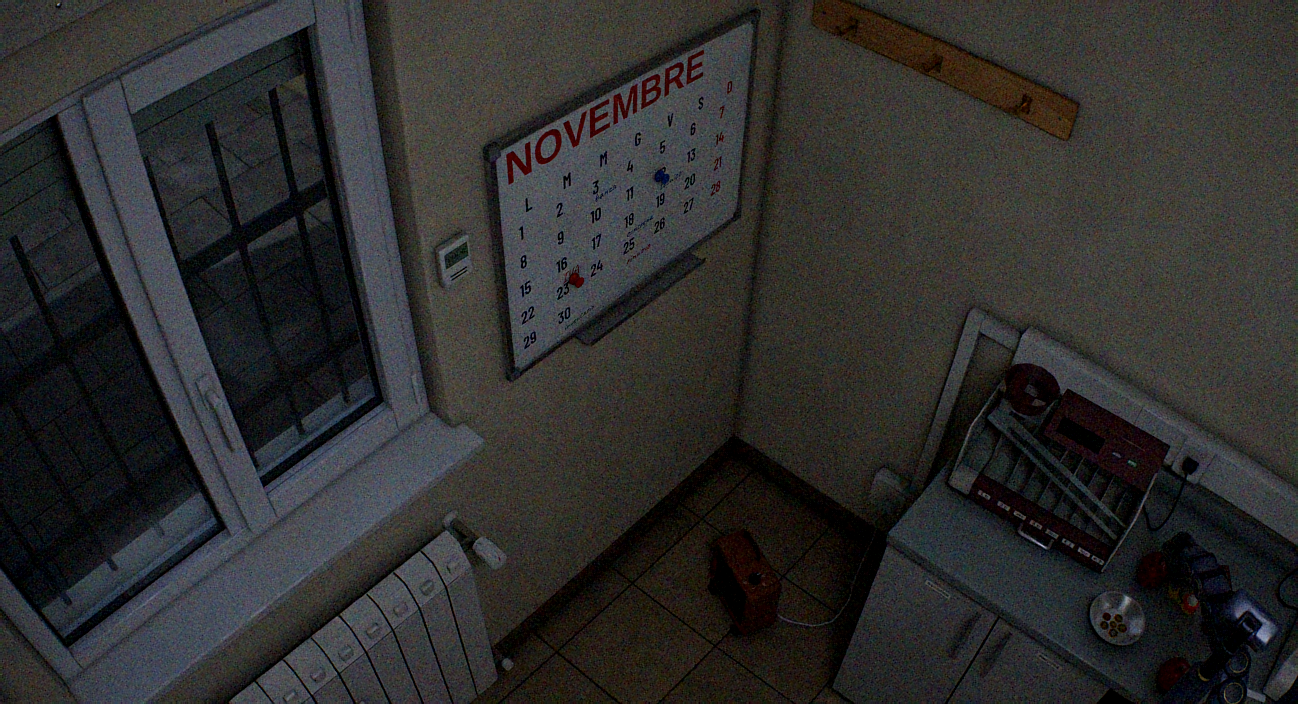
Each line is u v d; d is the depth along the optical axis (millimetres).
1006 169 2102
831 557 3141
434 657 2268
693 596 3025
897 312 2565
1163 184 1842
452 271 1818
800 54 2323
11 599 1398
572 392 2412
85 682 1592
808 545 3172
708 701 2771
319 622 2044
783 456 3245
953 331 2465
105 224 1274
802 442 3136
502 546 2517
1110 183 1932
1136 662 1888
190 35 1238
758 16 2176
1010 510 2120
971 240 2276
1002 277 2268
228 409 1624
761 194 2660
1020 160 2063
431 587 2116
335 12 1398
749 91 2317
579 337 2266
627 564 3100
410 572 2095
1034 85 1920
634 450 2835
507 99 1727
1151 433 2120
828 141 2415
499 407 2198
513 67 1696
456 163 1711
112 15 1052
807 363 2919
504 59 1668
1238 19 1538
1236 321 1870
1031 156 2038
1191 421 2076
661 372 2724
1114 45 1757
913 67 2104
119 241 1309
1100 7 1733
